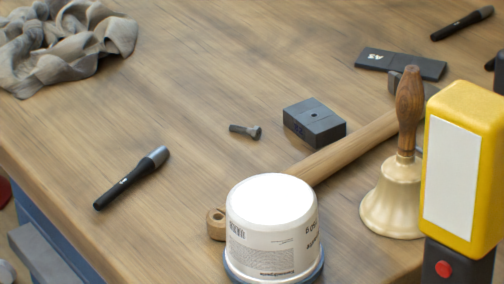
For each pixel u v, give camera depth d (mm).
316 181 1028
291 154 1087
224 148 1100
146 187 1050
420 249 958
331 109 1153
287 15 1333
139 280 938
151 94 1192
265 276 905
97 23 1293
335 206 1014
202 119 1146
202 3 1369
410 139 946
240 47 1271
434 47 1255
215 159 1085
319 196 1028
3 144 1123
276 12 1341
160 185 1052
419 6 1341
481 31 1283
